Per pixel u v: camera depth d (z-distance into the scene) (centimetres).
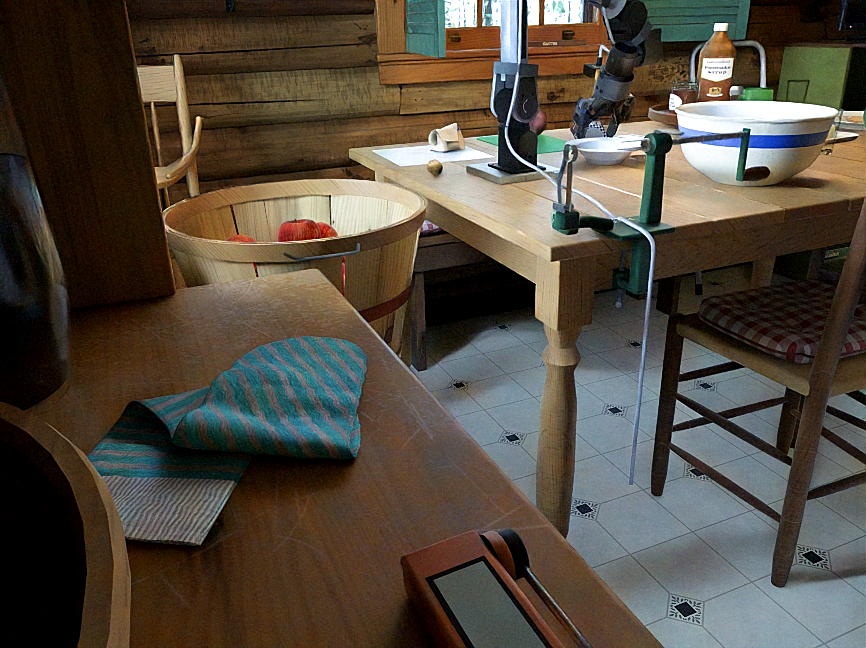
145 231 56.0
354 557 29.6
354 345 48.4
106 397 42.9
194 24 200.1
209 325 52.7
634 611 136.3
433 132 172.0
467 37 235.3
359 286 113.8
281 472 35.3
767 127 121.0
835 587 140.8
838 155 157.8
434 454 36.5
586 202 123.6
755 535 155.2
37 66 49.4
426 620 25.3
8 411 22.4
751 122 121.1
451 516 31.9
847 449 159.5
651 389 216.3
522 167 140.3
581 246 102.4
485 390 218.0
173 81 180.5
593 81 257.7
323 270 108.8
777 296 150.2
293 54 212.4
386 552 29.9
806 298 150.8
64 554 19.8
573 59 248.2
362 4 216.0
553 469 124.0
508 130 140.2
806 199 122.1
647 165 104.5
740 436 142.3
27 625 22.3
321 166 229.4
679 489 170.7
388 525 31.5
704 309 147.1
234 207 140.8
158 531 31.1
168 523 31.5
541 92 250.8
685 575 144.7
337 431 37.1
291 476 35.0
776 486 171.0
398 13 218.4
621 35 147.2
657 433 162.6
